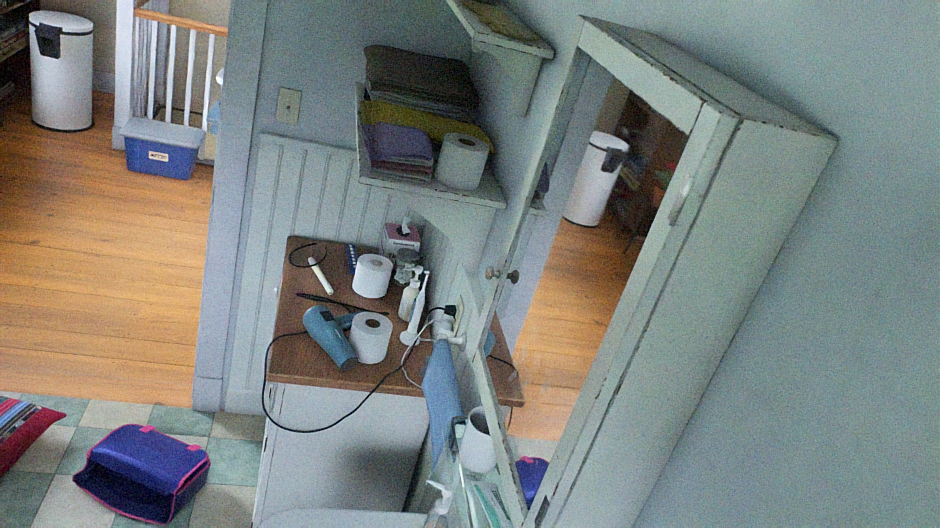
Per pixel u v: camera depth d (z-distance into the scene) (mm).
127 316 3152
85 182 4086
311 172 2359
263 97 2219
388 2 2135
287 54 2165
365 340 1880
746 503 710
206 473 2447
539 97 1536
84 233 3630
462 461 1294
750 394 729
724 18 882
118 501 2317
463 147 1592
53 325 2973
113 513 2283
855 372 604
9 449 2250
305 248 2371
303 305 2077
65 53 4341
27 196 3791
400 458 2023
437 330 2088
